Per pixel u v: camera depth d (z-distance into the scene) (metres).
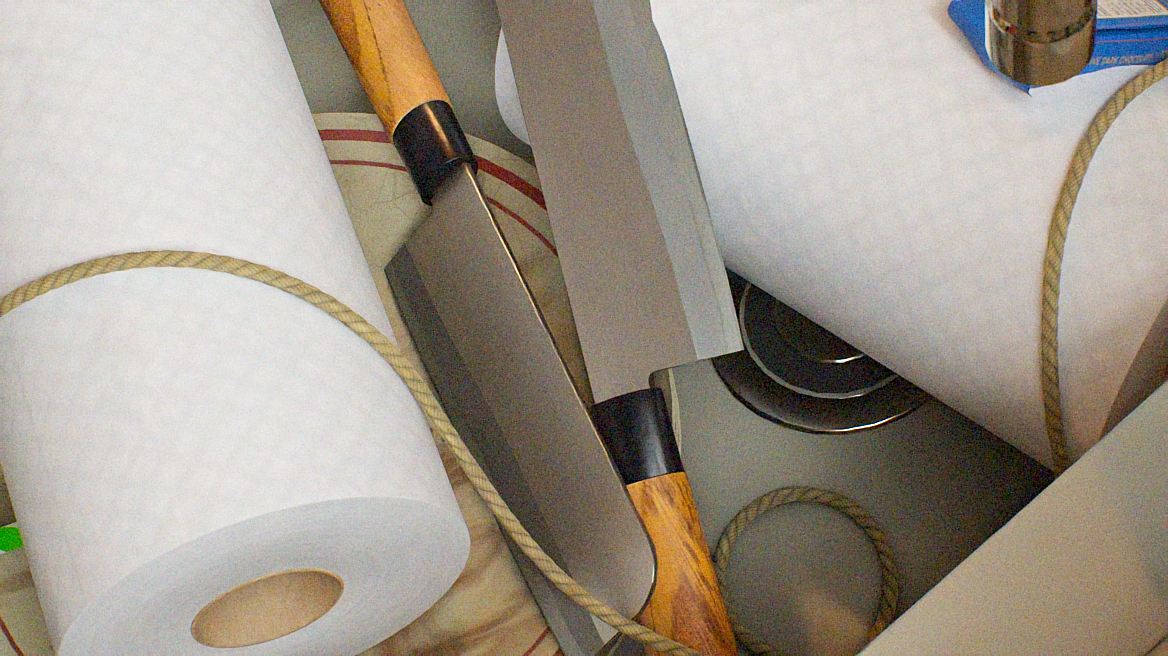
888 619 0.756
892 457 0.787
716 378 0.810
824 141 0.716
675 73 0.739
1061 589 0.551
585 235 0.744
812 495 0.780
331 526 0.664
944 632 0.550
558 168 0.749
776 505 0.782
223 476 0.647
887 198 0.708
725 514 0.786
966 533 0.771
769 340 0.813
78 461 0.662
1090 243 0.680
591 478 0.729
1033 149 0.692
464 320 0.779
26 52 0.715
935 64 0.710
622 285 0.738
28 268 0.689
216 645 0.704
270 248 0.691
